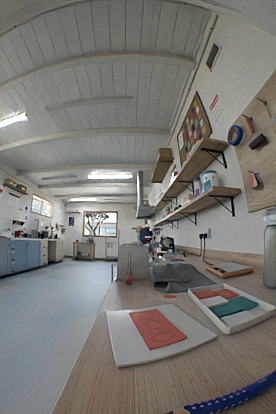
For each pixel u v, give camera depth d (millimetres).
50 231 5038
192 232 1310
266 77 291
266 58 230
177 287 390
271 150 394
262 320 137
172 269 582
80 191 5044
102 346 140
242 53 340
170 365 103
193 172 1111
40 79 947
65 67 835
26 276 2472
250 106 446
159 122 1892
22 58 598
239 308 196
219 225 859
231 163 710
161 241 1693
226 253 734
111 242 6064
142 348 135
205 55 666
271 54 193
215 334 144
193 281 446
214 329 164
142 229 4436
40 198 4369
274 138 364
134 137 2259
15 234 2943
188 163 971
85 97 1373
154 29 592
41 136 1922
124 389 68
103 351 130
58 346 775
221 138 777
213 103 781
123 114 1733
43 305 1467
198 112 1020
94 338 157
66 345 820
